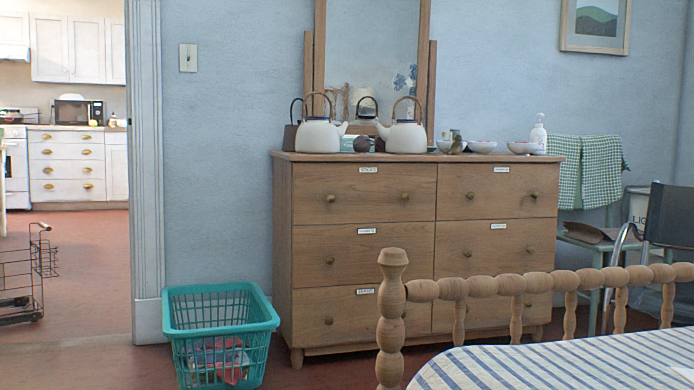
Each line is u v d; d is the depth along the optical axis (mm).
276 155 2263
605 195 2867
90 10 6384
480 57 2710
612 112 2978
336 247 2106
